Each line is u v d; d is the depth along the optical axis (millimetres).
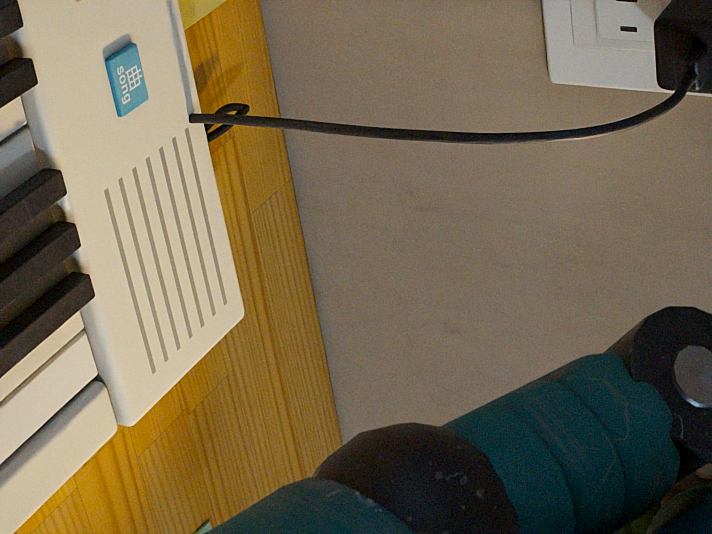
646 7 519
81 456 471
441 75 592
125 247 473
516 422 130
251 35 613
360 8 595
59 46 429
